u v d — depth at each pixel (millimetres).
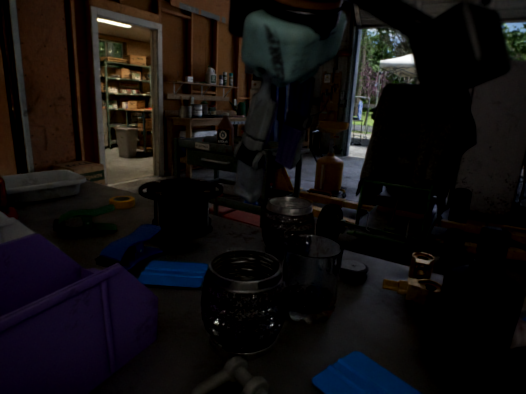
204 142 2182
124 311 350
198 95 5377
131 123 7962
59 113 3628
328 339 420
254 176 215
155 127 4864
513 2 5572
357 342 417
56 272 420
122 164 5759
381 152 2751
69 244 647
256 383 315
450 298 348
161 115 4827
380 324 454
